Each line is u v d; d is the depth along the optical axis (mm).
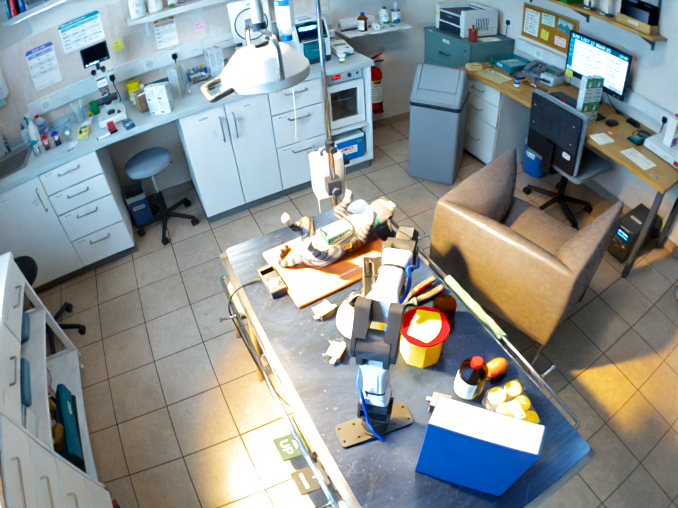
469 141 3299
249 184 2869
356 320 810
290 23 1308
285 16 1287
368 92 2914
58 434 1489
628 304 2197
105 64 2404
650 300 2195
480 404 1104
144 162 2594
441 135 2890
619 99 2311
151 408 1921
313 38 2593
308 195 3140
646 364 1880
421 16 3333
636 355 1934
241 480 1656
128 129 2212
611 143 2156
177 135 3003
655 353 1918
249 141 2677
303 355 1268
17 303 1487
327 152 1725
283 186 3013
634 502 1347
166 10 2222
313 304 1413
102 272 2667
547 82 2714
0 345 1186
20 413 1141
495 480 837
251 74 787
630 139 2169
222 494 1602
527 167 3179
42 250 2327
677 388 1727
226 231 2899
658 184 1849
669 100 2099
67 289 2555
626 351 1965
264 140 2726
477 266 1825
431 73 2751
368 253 1550
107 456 1702
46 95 2281
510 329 2173
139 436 1800
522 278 1651
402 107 3844
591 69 2419
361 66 2700
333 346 1253
